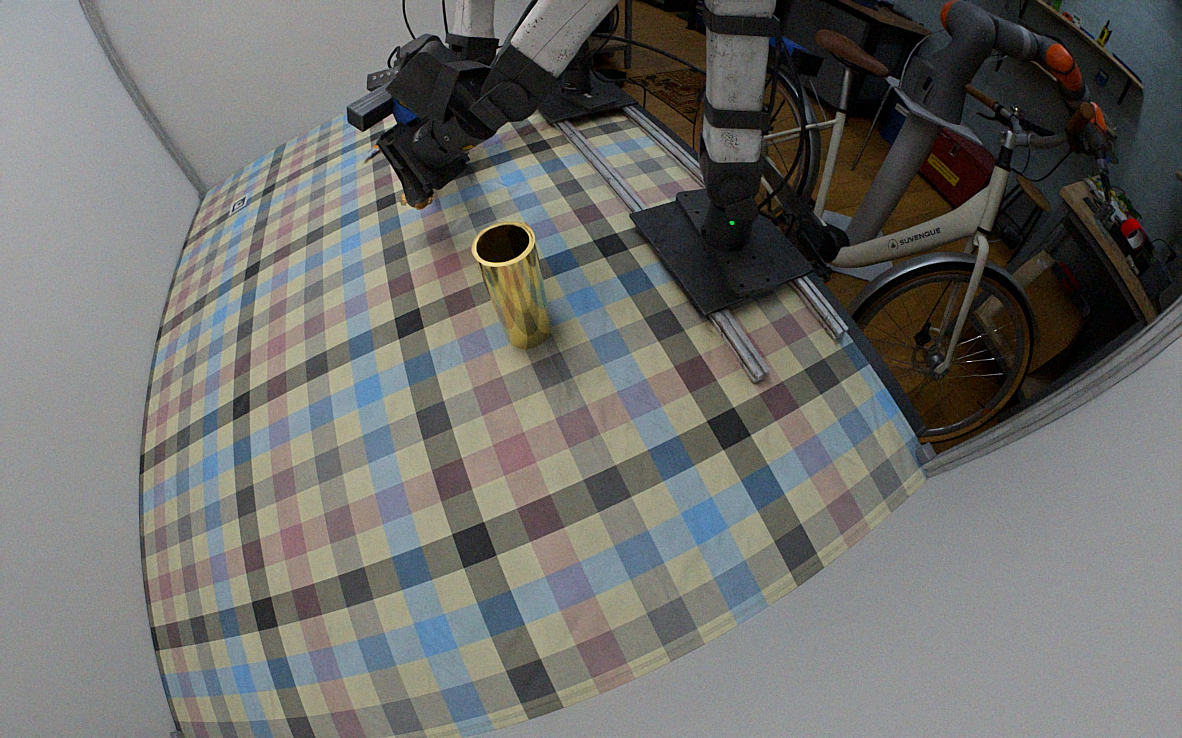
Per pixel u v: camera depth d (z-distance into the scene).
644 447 0.421
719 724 0.168
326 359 0.489
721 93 0.311
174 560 0.353
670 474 0.407
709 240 0.495
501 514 0.395
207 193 0.777
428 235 0.583
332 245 0.594
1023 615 0.083
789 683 0.174
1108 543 0.061
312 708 0.288
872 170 1.929
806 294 0.486
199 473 0.415
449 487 0.409
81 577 0.213
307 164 0.744
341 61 0.732
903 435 0.406
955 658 0.097
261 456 0.427
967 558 0.162
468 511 0.397
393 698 0.304
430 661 0.325
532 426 0.437
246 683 0.290
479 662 0.326
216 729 0.248
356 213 0.628
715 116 0.333
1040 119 1.072
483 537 0.384
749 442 0.417
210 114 0.627
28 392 0.199
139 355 0.480
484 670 0.322
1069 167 1.023
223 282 0.586
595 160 0.619
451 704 0.304
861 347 0.468
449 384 0.464
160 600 0.322
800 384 0.445
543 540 0.382
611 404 0.445
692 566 0.363
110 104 0.351
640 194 0.603
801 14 1.914
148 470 0.414
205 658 0.295
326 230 0.615
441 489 0.408
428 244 0.574
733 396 0.443
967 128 0.850
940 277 0.809
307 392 0.467
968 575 0.146
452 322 0.504
